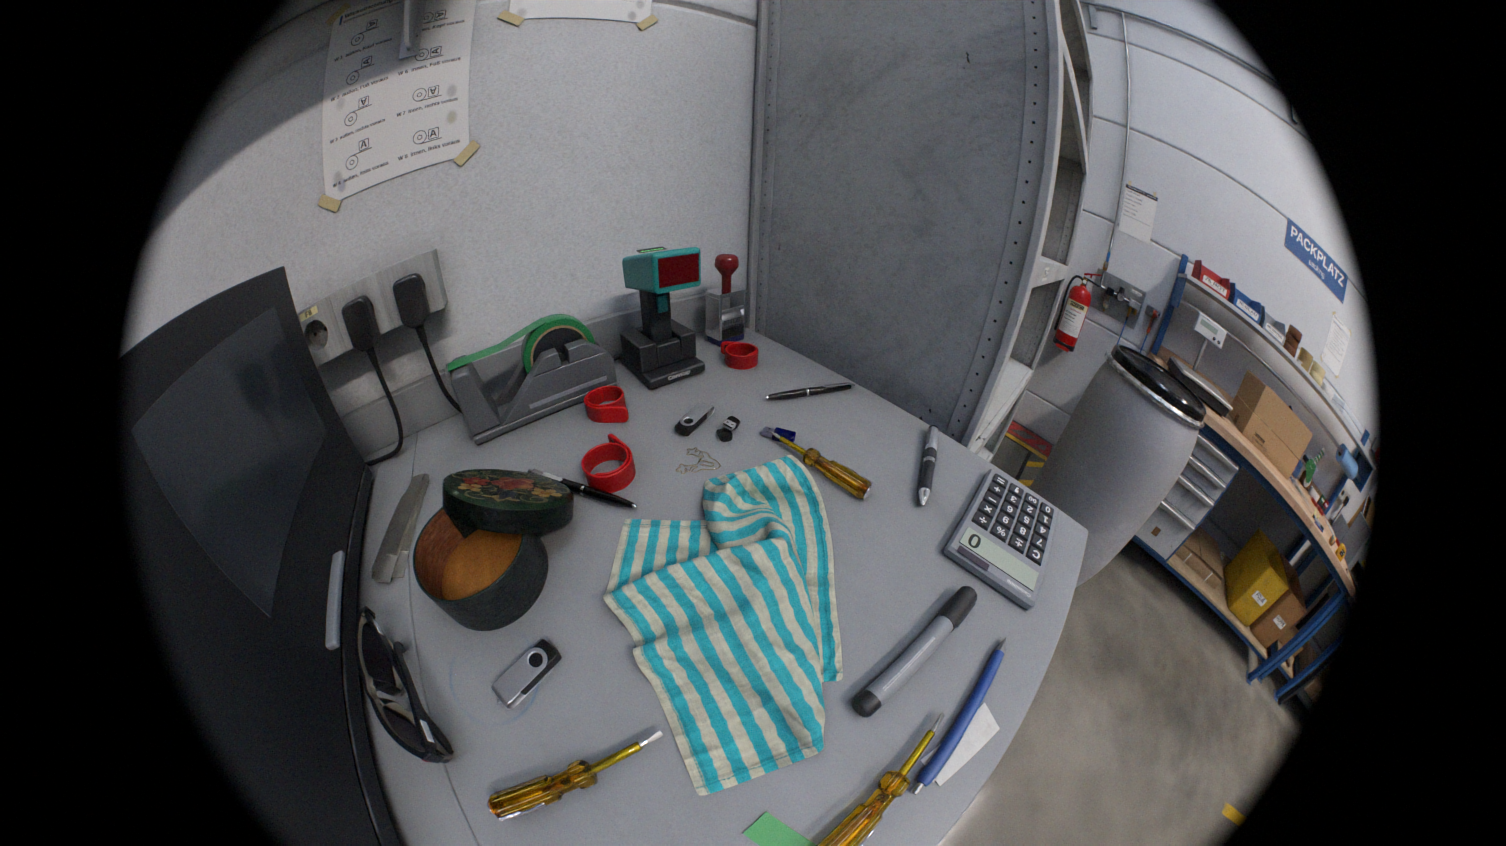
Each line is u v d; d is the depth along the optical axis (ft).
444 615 0.649
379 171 0.645
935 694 0.590
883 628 0.741
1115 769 1.210
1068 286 4.593
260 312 0.300
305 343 0.565
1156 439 1.880
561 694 0.572
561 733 0.500
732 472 1.169
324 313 0.664
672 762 0.490
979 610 0.750
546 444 1.238
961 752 0.463
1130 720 1.610
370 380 1.025
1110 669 2.304
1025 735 2.078
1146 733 1.325
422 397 1.208
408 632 0.574
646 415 1.408
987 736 0.477
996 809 1.506
